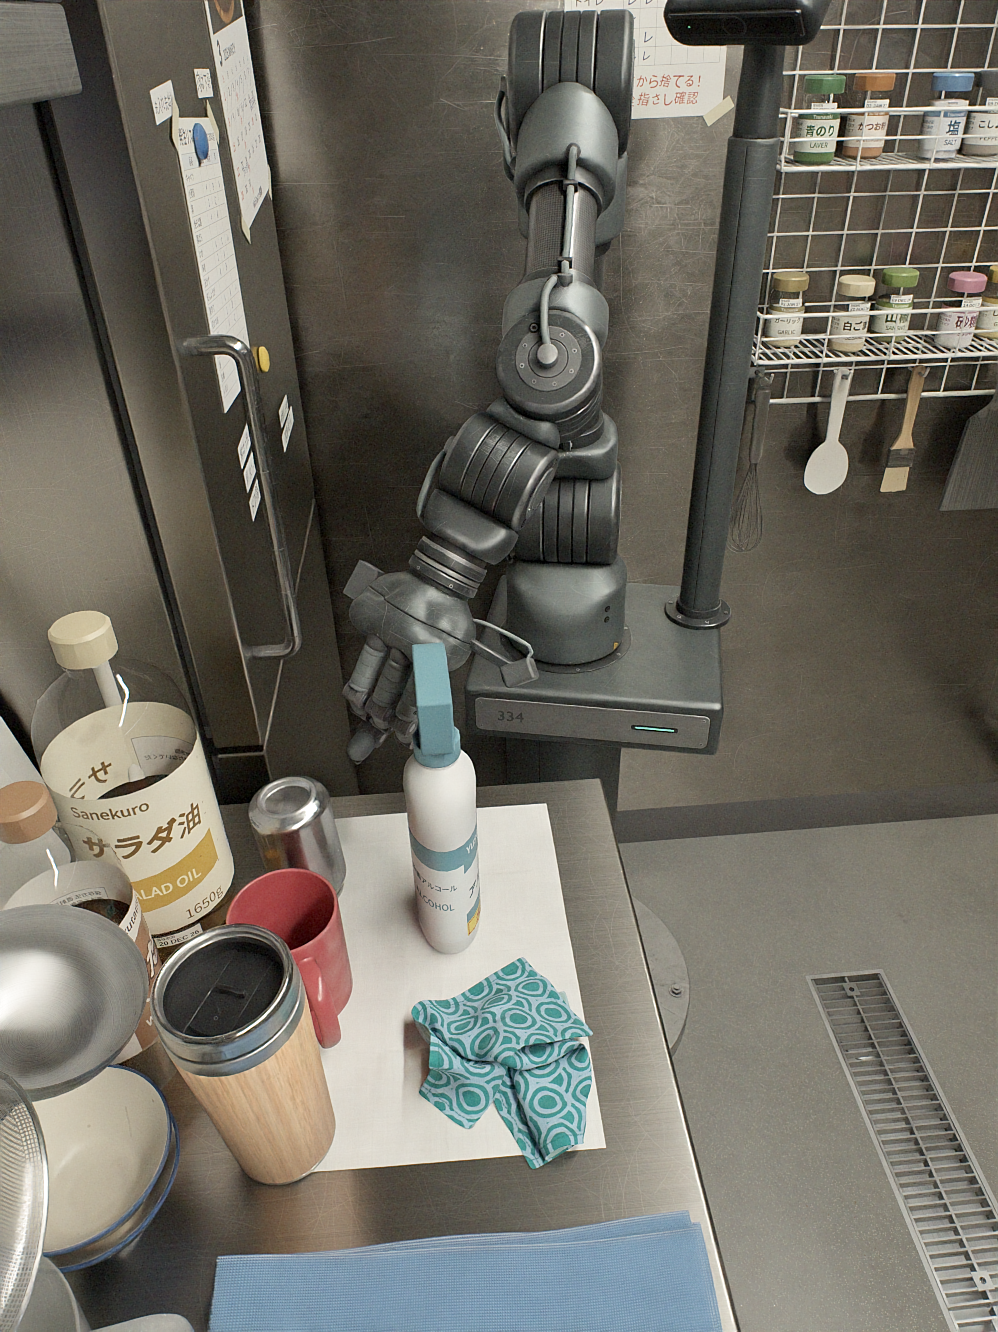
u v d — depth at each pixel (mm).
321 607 1403
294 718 1103
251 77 1068
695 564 1187
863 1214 1363
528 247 734
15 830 513
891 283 1276
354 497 1477
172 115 715
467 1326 528
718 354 1031
